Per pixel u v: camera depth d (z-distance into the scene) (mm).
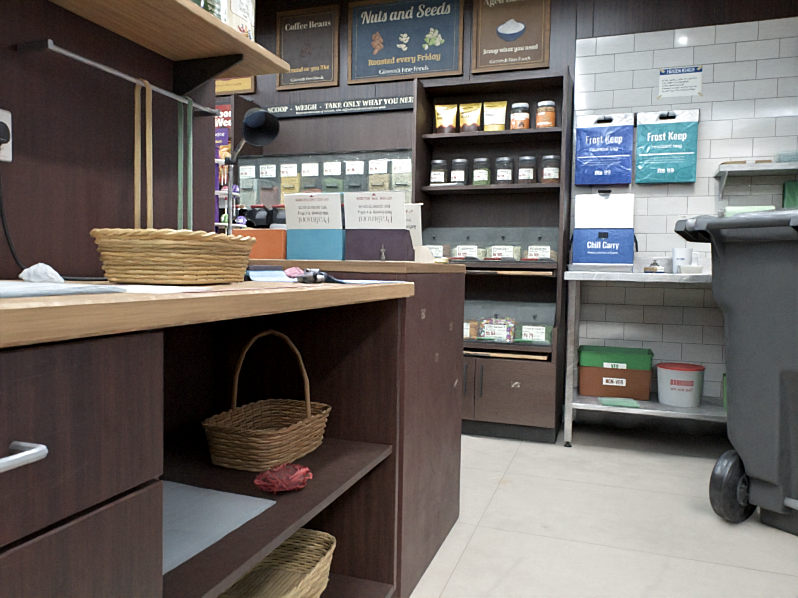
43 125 1192
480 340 3302
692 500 2424
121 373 633
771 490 2095
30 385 534
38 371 541
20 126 1146
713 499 2182
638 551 1973
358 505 1564
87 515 599
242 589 1492
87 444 594
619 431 3447
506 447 3095
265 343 1636
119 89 1370
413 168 3509
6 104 1119
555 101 3572
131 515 653
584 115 3538
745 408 2132
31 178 1171
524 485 2554
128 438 645
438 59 3795
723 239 2148
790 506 2066
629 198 3428
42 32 1184
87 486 596
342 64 4016
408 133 3869
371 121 3947
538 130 3391
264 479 1196
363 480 1557
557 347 3149
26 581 537
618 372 3221
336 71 4008
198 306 728
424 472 1770
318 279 1207
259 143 1443
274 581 1533
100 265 1335
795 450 2076
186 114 1585
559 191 3561
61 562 571
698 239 2214
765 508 2115
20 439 526
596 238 3266
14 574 526
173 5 1196
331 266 1625
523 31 3622
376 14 3916
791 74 3200
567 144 3345
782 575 1837
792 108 3203
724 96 3303
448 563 1867
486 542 2016
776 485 2080
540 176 3615
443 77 3800
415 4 3830
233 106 3880
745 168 3105
